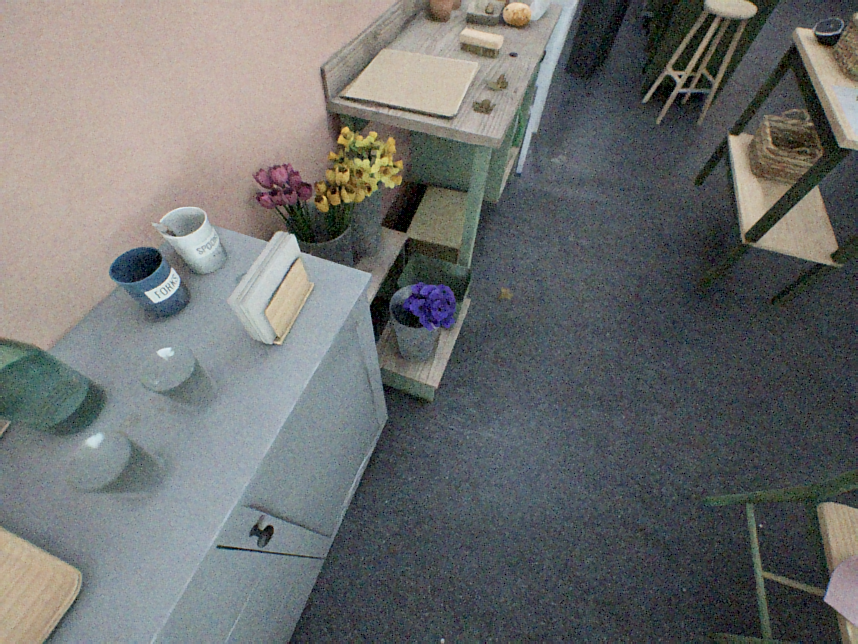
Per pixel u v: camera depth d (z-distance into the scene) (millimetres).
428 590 1194
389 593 1188
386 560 1237
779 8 4142
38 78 523
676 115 2839
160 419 576
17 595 446
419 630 1139
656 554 1260
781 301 1811
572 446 1454
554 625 1152
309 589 1103
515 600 1184
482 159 1146
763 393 1591
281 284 618
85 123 591
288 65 968
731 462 1431
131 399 592
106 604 450
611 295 1869
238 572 616
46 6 508
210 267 728
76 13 540
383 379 1541
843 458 1447
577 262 1988
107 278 698
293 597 969
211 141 820
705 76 2802
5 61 488
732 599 1196
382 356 1463
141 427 568
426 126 1105
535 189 2320
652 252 2039
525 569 1230
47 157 559
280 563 796
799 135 1958
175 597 455
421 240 1663
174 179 764
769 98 3011
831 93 1403
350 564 1229
